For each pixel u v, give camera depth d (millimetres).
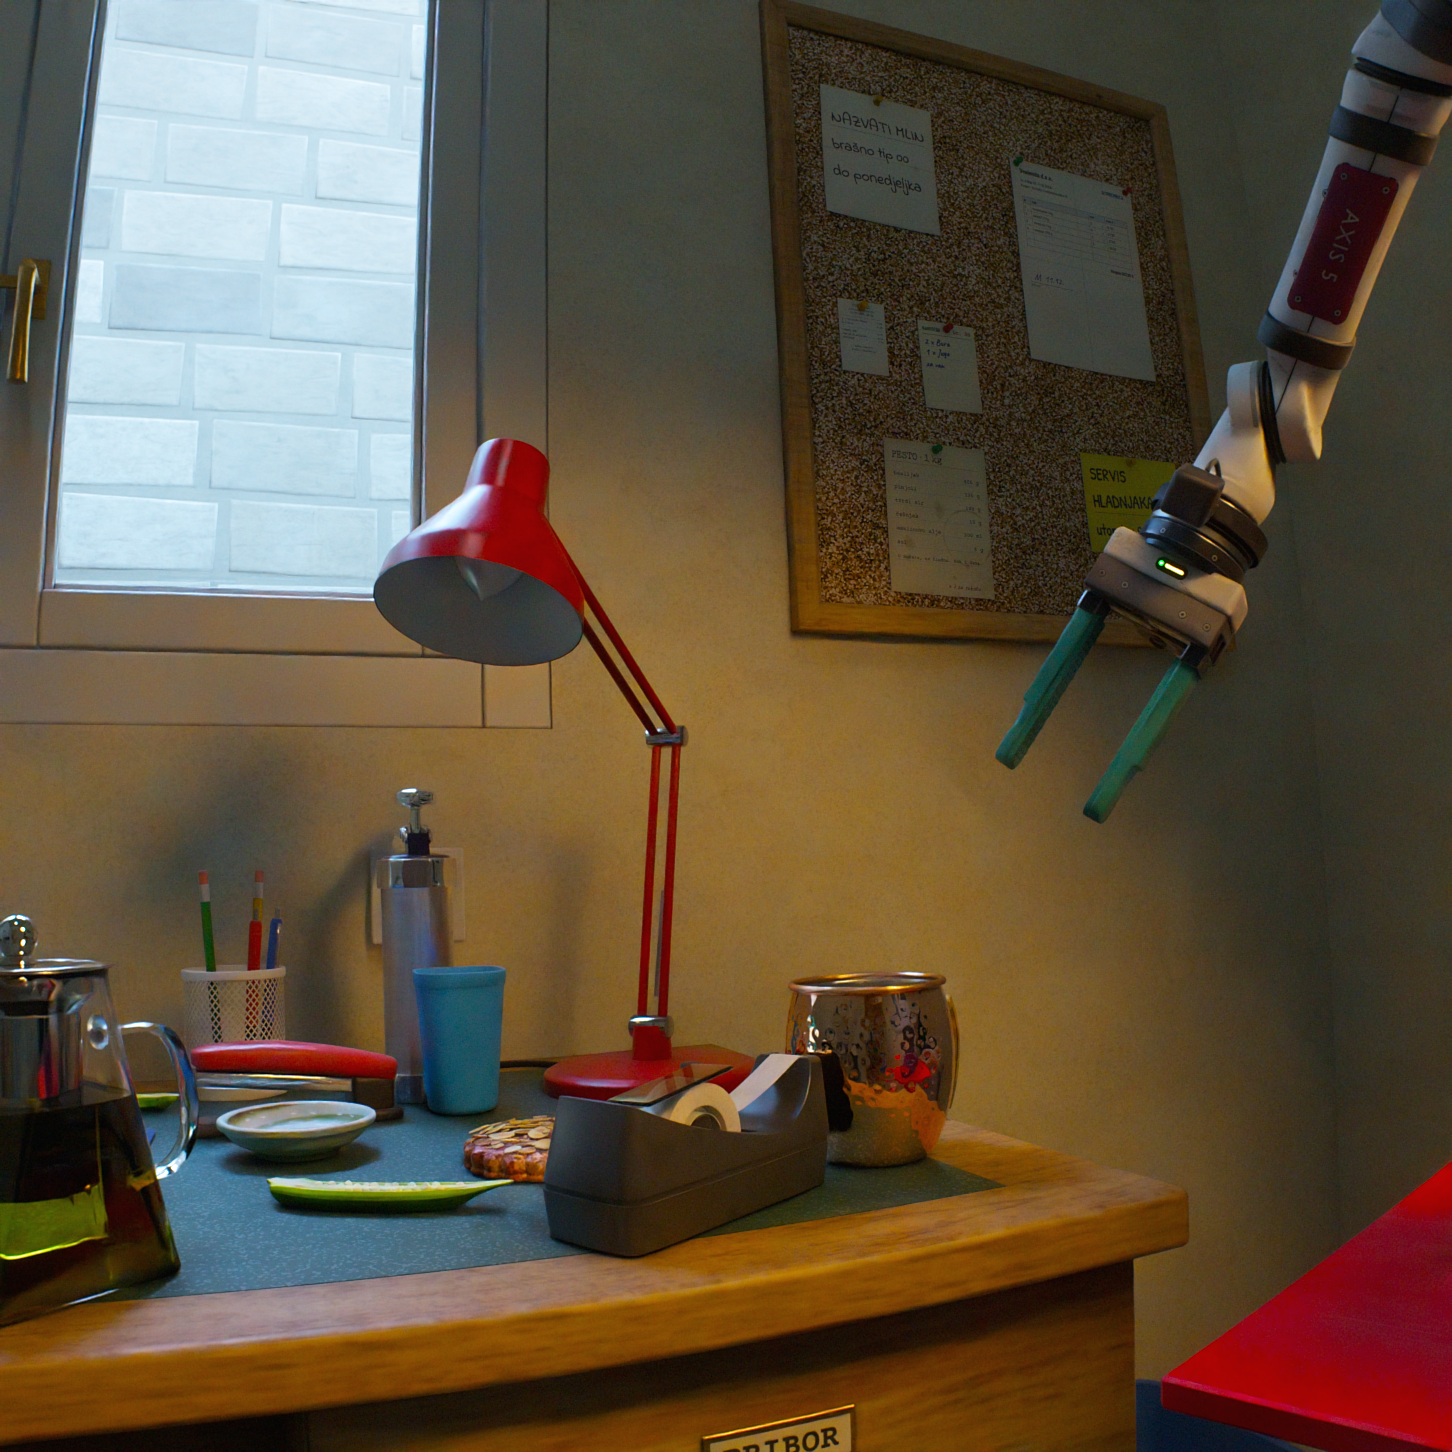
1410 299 1362
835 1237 529
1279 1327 416
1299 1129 1429
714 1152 551
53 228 1044
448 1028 828
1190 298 1508
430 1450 449
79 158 1071
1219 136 1609
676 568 1219
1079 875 1350
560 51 1248
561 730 1155
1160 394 1475
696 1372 492
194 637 1051
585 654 1173
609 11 1276
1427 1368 367
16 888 963
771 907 1210
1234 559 647
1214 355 1538
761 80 1336
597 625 1182
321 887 1057
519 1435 462
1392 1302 426
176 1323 425
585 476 1196
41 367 1027
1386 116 546
